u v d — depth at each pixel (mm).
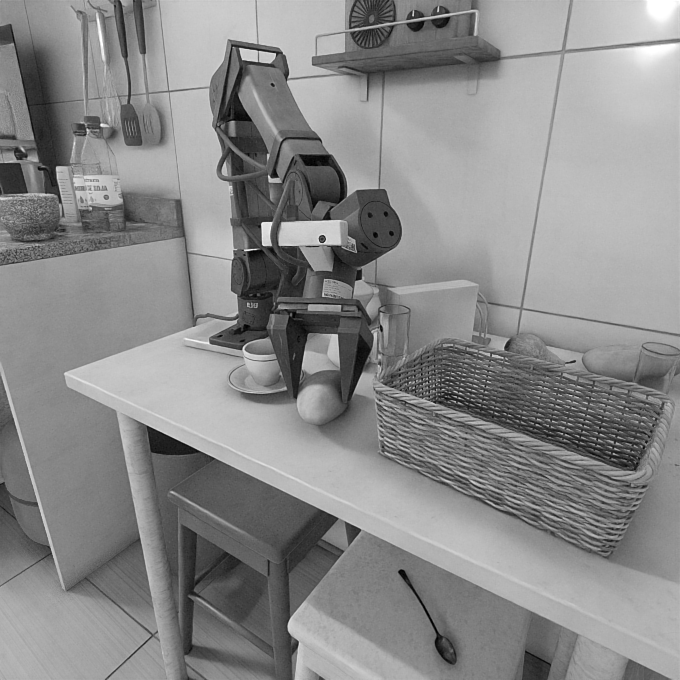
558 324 809
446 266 890
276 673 860
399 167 882
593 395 499
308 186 557
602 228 729
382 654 605
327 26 876
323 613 659
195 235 1255
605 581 361
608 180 706
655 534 407
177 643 929
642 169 679
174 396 633
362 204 496
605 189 711
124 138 1243
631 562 379
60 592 1196
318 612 661
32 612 1143
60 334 1050
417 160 859
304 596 1192
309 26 896
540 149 744
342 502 445
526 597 361
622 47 651
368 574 722
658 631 323
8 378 978
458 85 782
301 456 509
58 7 1283
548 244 779
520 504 412
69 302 1052
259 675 1009
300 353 580
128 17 1149
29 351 1002
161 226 1253
